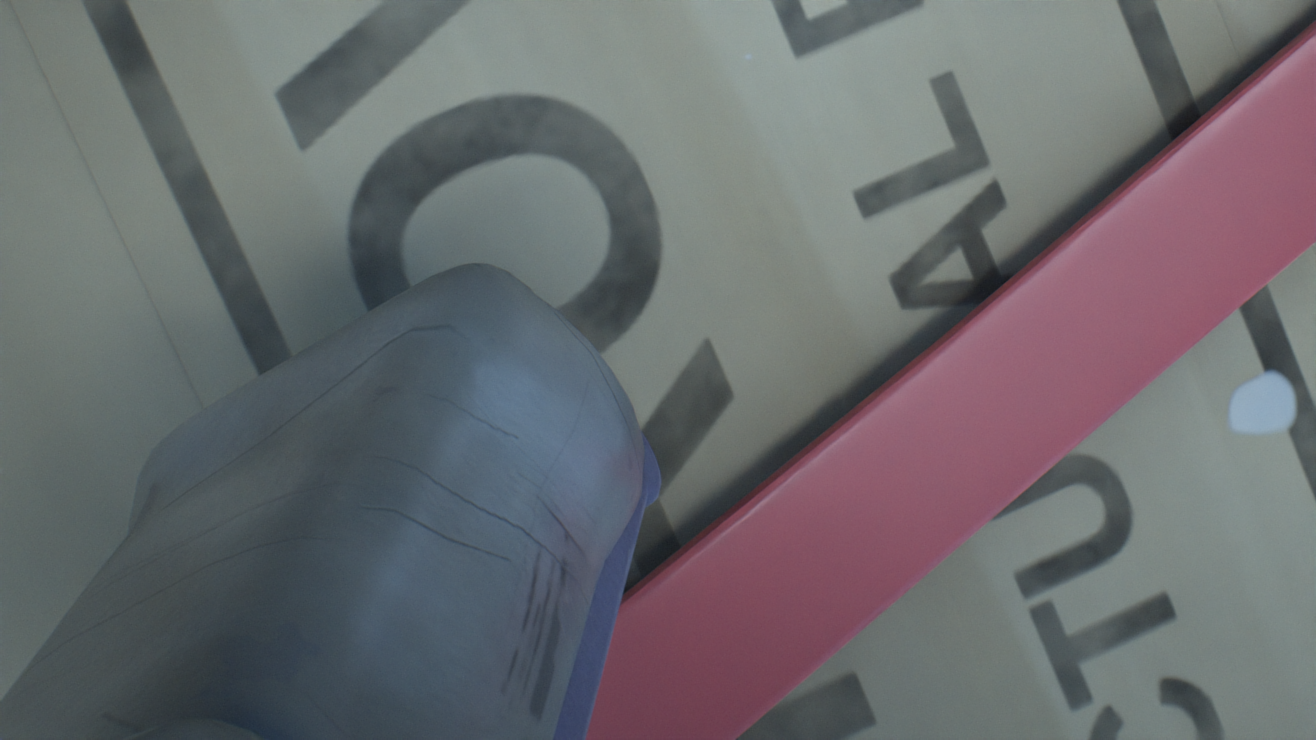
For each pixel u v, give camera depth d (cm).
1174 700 12.5
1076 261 11.7
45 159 11.3
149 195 11.4
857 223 12.0
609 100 11.7
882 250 12.0
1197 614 12.5
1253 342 12.4
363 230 11.6
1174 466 12.4
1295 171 11.9
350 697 5.7
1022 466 11.7
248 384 8.1
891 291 12.0
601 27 11.7
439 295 7.9
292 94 11.4
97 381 11.4
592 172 11.7
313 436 7.1
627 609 11.4
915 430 11.6
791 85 11.9
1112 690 12.5
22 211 11.3
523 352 7.8
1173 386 12.4
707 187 11.8
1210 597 12.5
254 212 11.5
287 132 11.4
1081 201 12.2
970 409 11.6
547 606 6.8
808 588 11.6
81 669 6.1
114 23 11.3
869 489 11.6
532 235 11.7
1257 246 11.9
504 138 11.6
